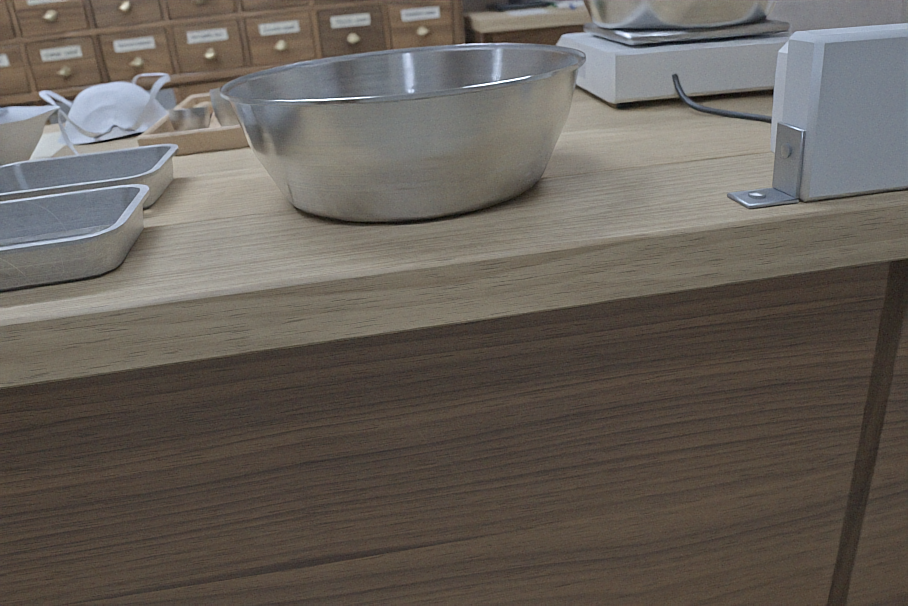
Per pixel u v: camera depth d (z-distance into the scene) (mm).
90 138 832
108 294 410
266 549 510
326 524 510
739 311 495
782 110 474
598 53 769
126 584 504
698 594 597
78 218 515
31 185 633
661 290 444
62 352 400
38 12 1943
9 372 399
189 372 449
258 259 441
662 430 524
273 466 485
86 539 484
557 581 566
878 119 440
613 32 778
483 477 515
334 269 416
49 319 391
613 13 758
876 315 515
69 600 502
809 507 579
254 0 2021
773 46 741
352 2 2063
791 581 610
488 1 2459
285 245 460
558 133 503
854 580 623
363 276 411
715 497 558
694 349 501
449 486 513
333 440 484
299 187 480
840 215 444
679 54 734
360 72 629
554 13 2066
